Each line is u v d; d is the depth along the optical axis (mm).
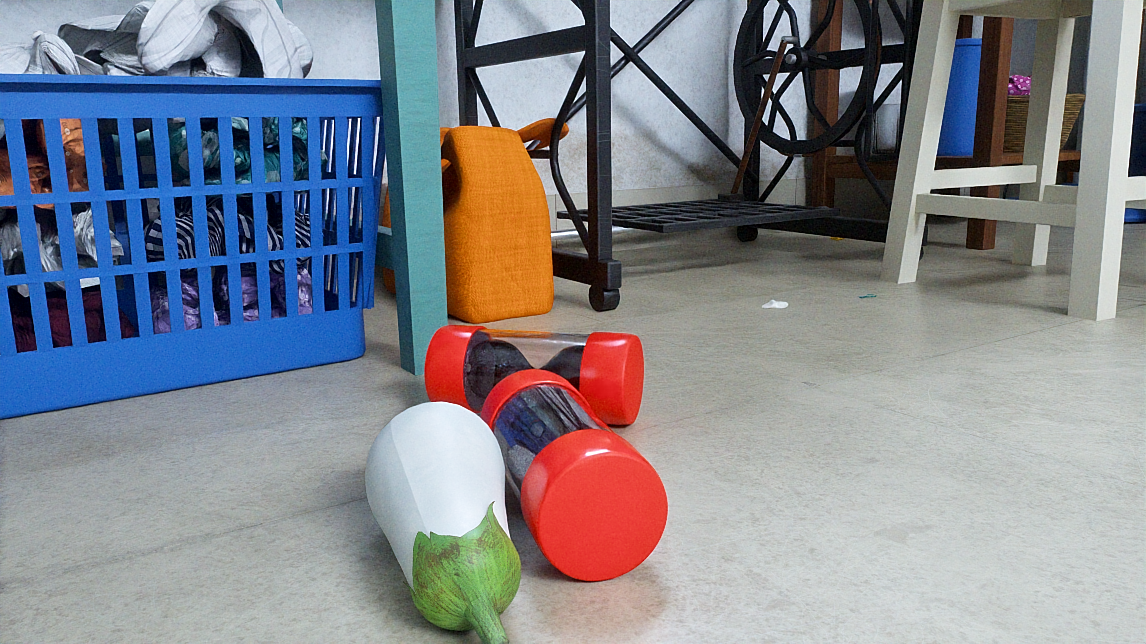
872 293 1153
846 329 953
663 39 1591
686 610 405
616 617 400
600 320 1022
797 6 1756
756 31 1595
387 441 451
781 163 1806
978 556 450
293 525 501
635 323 1003
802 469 568
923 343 886
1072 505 507
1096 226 964
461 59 1298
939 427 641
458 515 389
